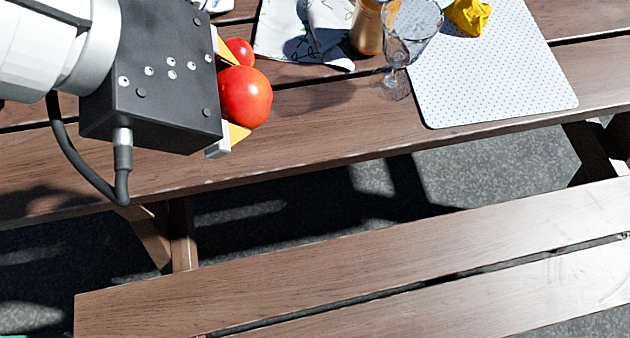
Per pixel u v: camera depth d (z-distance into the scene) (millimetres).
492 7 684
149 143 249
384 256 782
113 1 210
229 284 744
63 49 178
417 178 1329
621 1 714
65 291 1118
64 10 174
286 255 772
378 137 566
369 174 1326
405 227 810
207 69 272
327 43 618
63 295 1114
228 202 1257
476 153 1383
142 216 582
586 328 1153
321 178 1310
